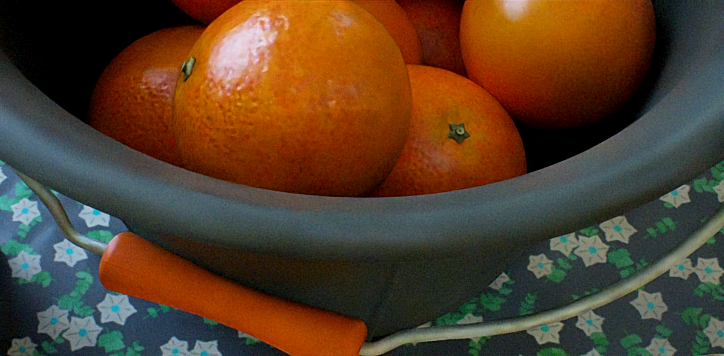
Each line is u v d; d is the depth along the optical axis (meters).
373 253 0.247
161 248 0.387
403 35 0.417
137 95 0.364
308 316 0.374
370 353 0.374
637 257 0.507
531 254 0.505
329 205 0.255
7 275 0.487
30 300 0.482
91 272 0.490
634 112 0.390
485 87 0.389
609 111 0.386
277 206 0.251
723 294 0.500
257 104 0.292
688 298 0.498
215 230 0.247
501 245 0.251
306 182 0.301
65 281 0.487
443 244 0.248
